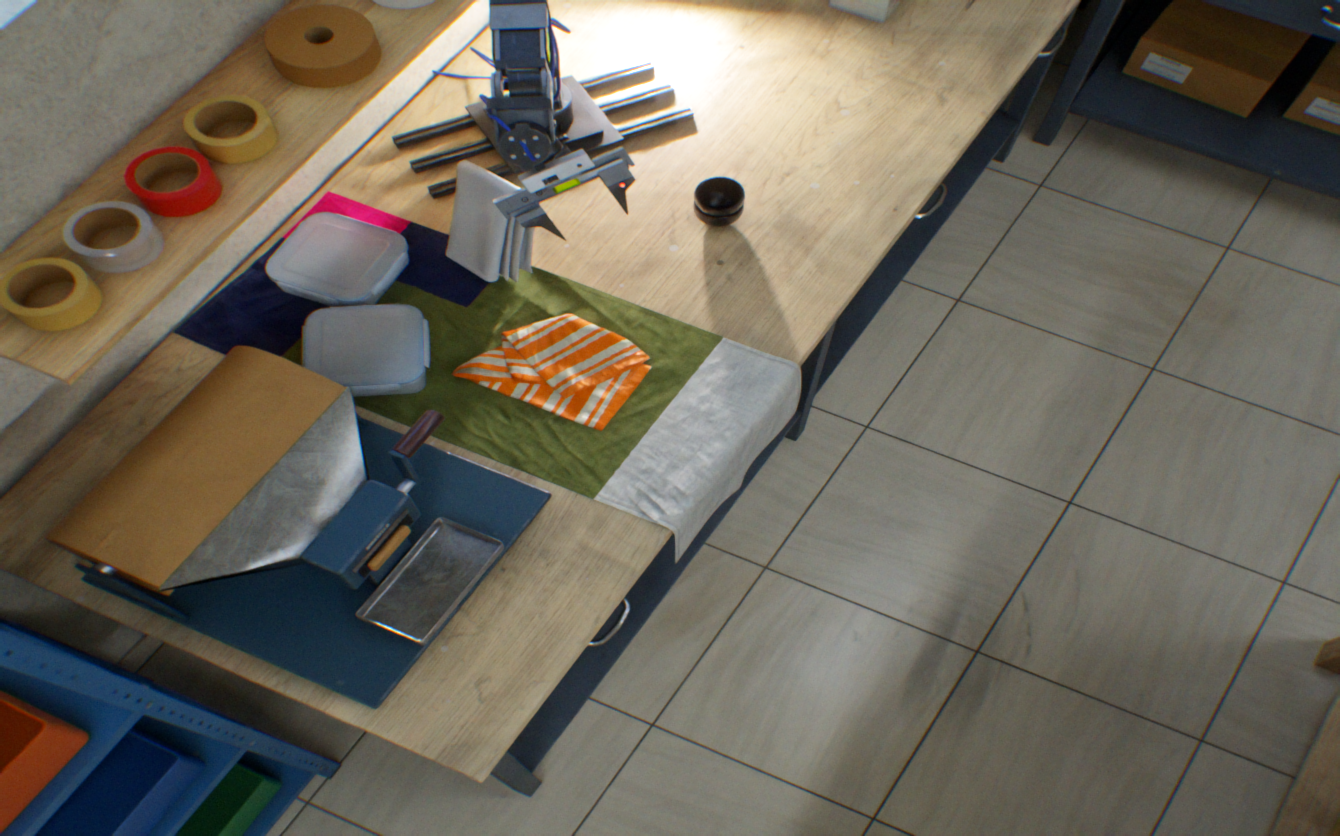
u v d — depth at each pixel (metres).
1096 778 2.672
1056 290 3.203
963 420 3.038
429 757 1.828
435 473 2.000
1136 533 2.917
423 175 2.279
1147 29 3.141
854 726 2.713
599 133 2.281
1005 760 2.686
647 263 2.204
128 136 1.792
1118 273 3.228
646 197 2.265
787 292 2.182
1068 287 3.208
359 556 1.729
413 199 2.256
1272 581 2.870
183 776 2.019
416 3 1.905
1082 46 3.020
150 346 2.123
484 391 2.088
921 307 3.175
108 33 1.651
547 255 2.208
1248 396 3.078
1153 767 2.684
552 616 1.922
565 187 1.837
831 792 2.652
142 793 2.060
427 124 2.330
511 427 2.060
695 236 2.230
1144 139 3.418
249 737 2.095
